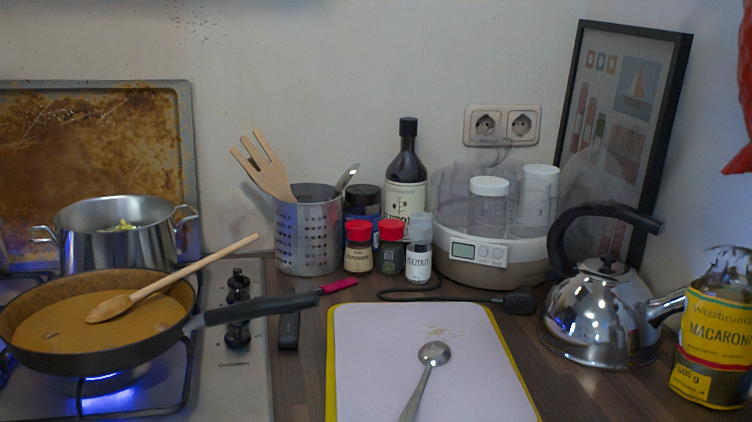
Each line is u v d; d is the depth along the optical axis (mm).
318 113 1195
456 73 1215
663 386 869
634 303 899
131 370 855
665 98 956
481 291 1121
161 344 793
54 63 1091
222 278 1134
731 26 855
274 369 888
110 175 1151
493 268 1089
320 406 814
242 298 1033
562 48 1235
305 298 790
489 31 1201
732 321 781
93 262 969
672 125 966
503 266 1071
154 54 1114
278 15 1128
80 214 1079
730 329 786
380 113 1215
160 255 1016
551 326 940
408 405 789
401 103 1215
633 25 1071
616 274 916
